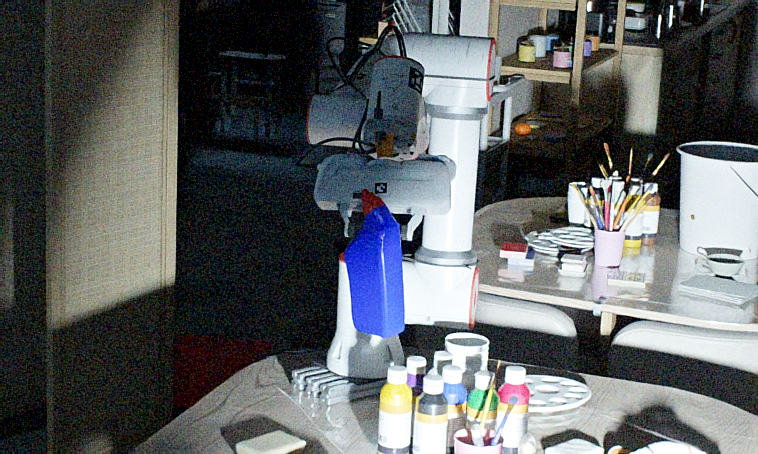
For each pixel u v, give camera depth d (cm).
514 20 659.9
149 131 394.6
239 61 1055.0
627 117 703.6
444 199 215.7
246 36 1060.7
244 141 892.8
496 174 664.4
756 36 986.0
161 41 392.0
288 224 703.3
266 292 595.5
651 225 395.1
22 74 417.7
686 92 782.2
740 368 335.2
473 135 270.0
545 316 347.6
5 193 421.1
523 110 696.5
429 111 270.0
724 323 333.4
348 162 219.9
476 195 594.0
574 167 625.1
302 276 619.9
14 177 422.4
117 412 404.4
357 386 275.7
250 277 615.0
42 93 424.1
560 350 348.1
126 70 383.8
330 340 494.2
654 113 698.8
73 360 387.6
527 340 350.5
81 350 389.3
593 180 398.1
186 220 701.8
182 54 1059.0
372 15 1003.1
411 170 218.4
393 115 220.3
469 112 267.2
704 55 850.7
